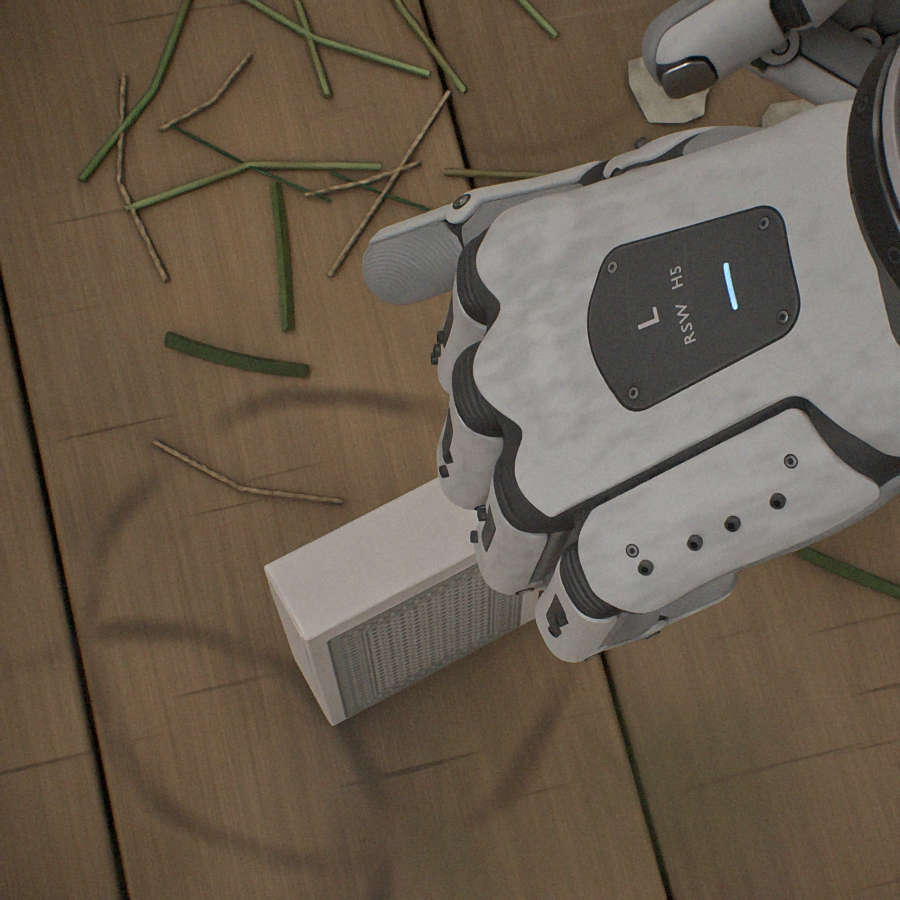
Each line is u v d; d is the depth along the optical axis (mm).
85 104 612
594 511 374
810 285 350
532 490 381
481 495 435
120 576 570
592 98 620
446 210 439
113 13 622
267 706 561
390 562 480
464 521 484
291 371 588
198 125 612
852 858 555
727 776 561
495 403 388
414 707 563
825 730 565
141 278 597
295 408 587
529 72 622
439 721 562
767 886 552
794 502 356
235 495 579
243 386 588
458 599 510
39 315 592
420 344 594
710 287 362
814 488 353
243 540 575
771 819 558
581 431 376
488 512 407
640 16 629
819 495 354
